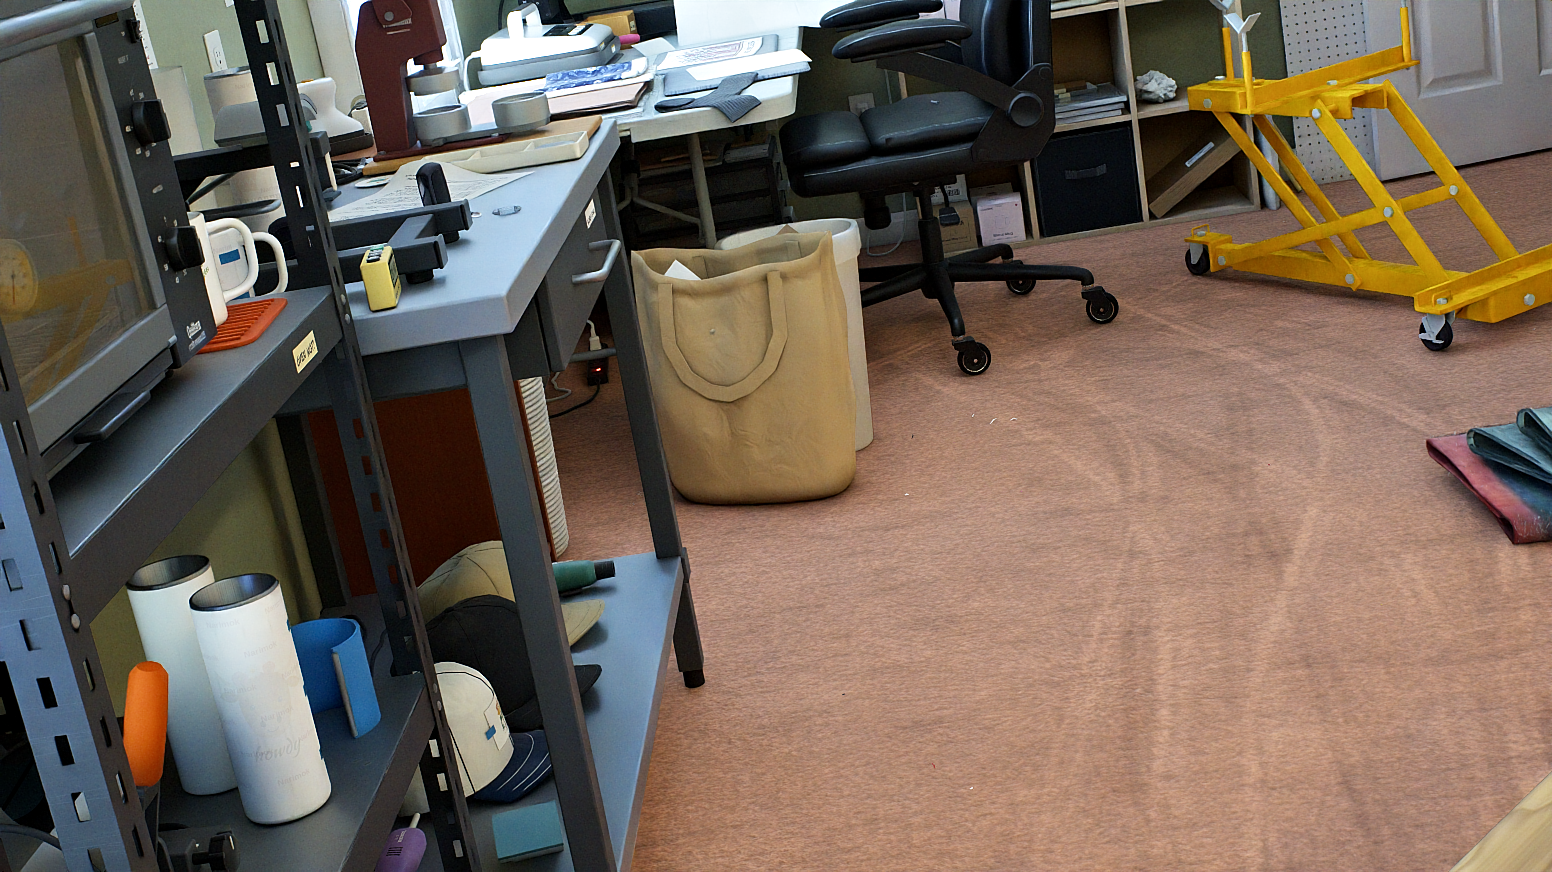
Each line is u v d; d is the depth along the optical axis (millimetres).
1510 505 3221
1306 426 3854
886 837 2635
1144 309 4813
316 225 1876
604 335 5455
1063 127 5510
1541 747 2581
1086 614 3198
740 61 4430
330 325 1873
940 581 3426
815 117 4806
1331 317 4499
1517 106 5592
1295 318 4537
